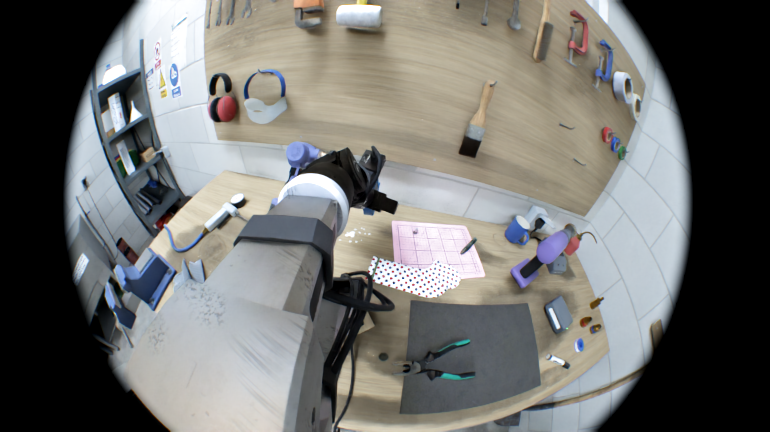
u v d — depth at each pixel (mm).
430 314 377
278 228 75
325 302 204
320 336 135
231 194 595
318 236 79
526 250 570
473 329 345
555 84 286
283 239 70
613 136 267
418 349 310
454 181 593
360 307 119
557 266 463
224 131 556
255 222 76
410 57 359
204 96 467
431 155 527
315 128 522
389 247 528
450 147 499
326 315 174
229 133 561
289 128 531
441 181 602
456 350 306
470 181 581
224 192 596
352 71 401
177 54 299
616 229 361
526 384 199
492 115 410
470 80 366
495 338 320
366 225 584
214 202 544
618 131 242
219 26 269
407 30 313
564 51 208
